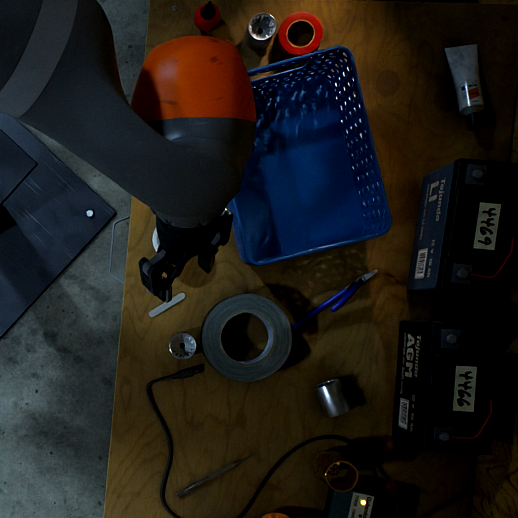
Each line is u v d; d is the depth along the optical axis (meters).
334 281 1.249
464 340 1.077
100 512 2.224
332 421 1.258
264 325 1.268
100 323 2.204
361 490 1.209
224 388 1.281
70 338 2.218
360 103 1.129
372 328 1.244
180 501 1.299
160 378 1.285
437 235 1.125
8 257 2.223
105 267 2.196
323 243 1.244
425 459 1.239
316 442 1.263
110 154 0.784
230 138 0.795
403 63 1.222
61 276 2.215
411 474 1.243
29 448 2.247
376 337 1.243
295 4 1.242
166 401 1.296
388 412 1.245
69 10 0.732
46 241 2.205
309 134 1.241
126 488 1.311
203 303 1.281
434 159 1.221
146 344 1.297
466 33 1.207
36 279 2.214
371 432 1.250
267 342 1.268
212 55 0.793
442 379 1.085
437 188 1.150
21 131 2.204
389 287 1.237
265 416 1.273
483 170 1.067
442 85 1.215
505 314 1.175
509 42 1.198
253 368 1.224
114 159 0.787
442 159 1.219
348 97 1.174
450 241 1.078
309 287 1.255
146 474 1.305
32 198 2.207
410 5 1.217
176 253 1.013
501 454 1.147
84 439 2.223
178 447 1.296
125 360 1.303
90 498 2.227
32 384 2.239
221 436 1.285
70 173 2.188
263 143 1.252
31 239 2.211
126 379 1.304
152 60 0.814
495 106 1.205
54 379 2.229
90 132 0.773
